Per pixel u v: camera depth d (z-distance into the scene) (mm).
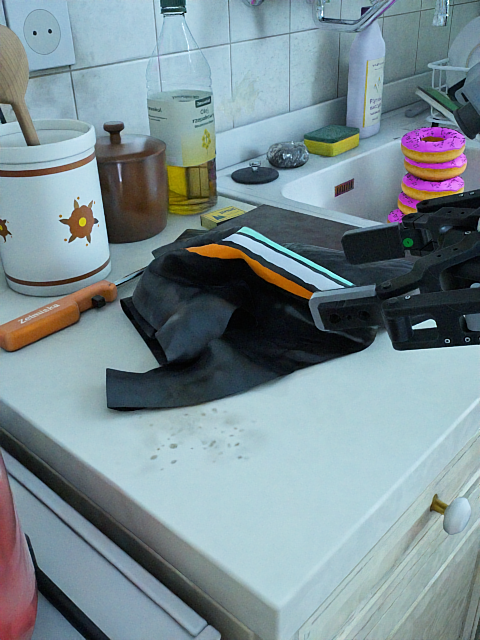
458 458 598
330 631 485
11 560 320
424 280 325
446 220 367
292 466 458
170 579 444
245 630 396
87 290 664
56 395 541
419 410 508
